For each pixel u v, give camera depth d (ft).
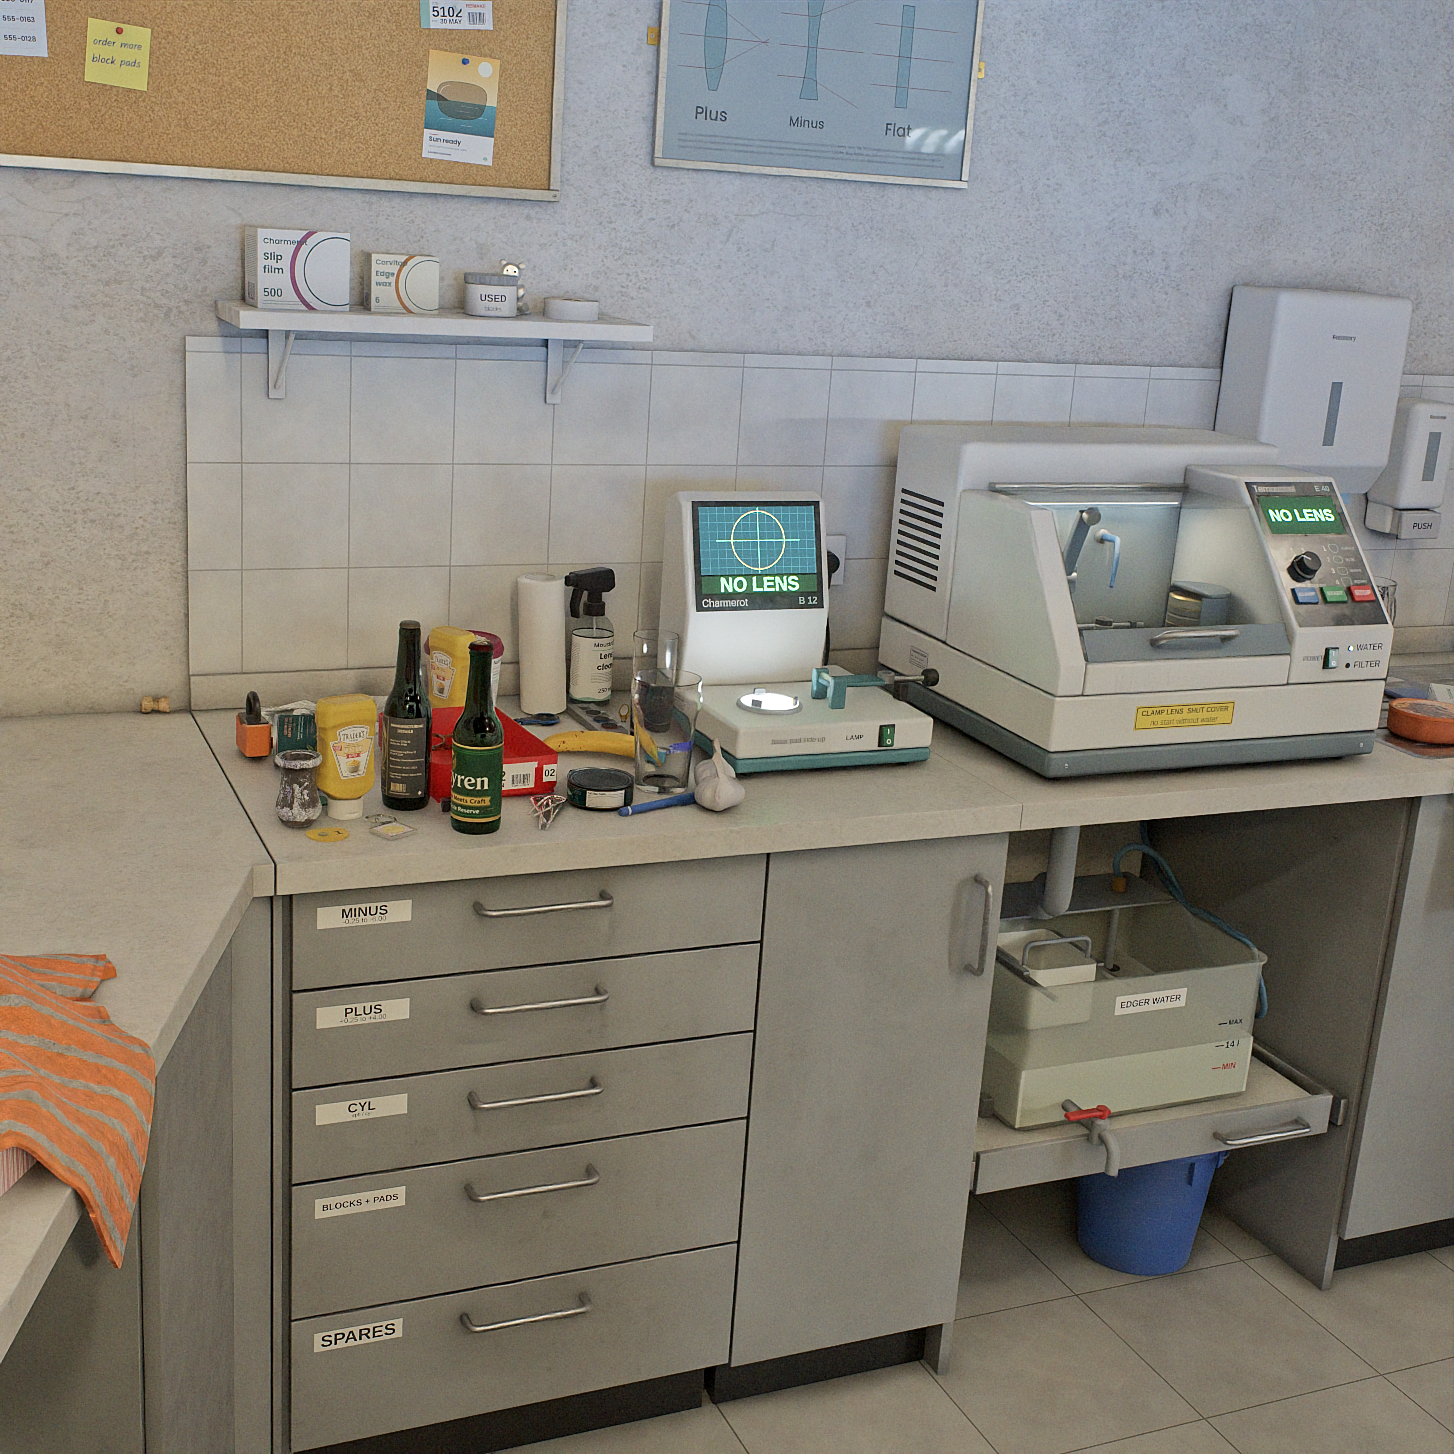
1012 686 8.634
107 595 8.459
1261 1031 10.377
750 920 7.857
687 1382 8.649
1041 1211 10.641
